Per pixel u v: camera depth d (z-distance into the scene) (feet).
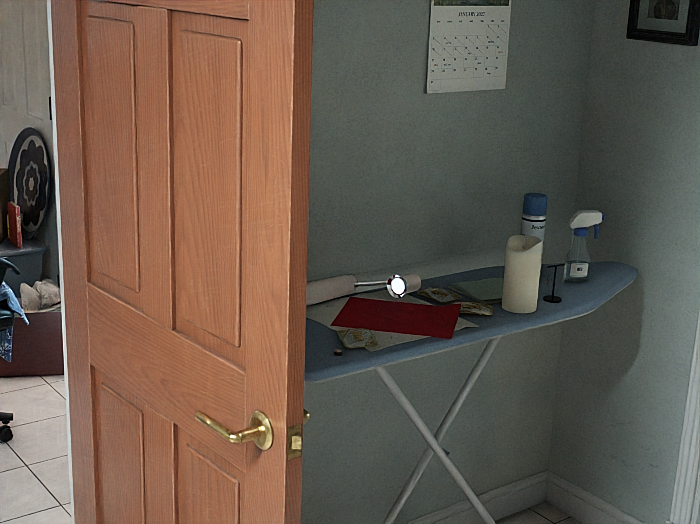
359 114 8.418
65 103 6.729
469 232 9.513
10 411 12.804
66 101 6.713
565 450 10.881
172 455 6.342
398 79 8.565
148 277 6.215
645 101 9.428
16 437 12.143
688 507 9.638
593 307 8.582
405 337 7.622
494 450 10.522
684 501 9.666
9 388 13.456
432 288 8.688
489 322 8.011
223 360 5.696
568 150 10.031
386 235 8.922
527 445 10.821
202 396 5.931
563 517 10.868
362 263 8.842
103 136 6.403
